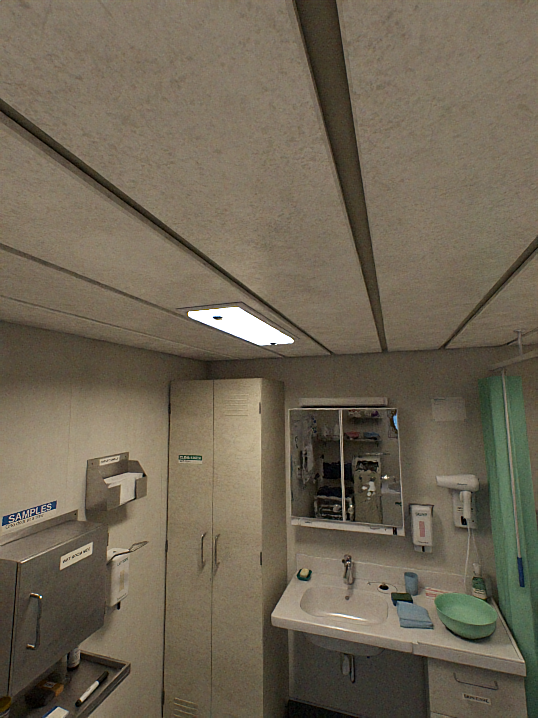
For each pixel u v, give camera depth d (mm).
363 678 2014
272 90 328
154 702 1855
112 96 332
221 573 1873
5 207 517
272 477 2026
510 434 1666
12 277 802
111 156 413
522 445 1682
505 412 1673
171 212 535
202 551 1878
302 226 583
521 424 1694
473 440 1965
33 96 332
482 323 1360
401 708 1942
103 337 1547
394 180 464
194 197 497
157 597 1914
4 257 693
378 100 340
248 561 1835
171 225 574
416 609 1705
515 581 1608
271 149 404
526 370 1922
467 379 2006
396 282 869
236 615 1825
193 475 1984
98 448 1583
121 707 1643
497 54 297
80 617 1240
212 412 1988
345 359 2231
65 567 1194
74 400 1477
